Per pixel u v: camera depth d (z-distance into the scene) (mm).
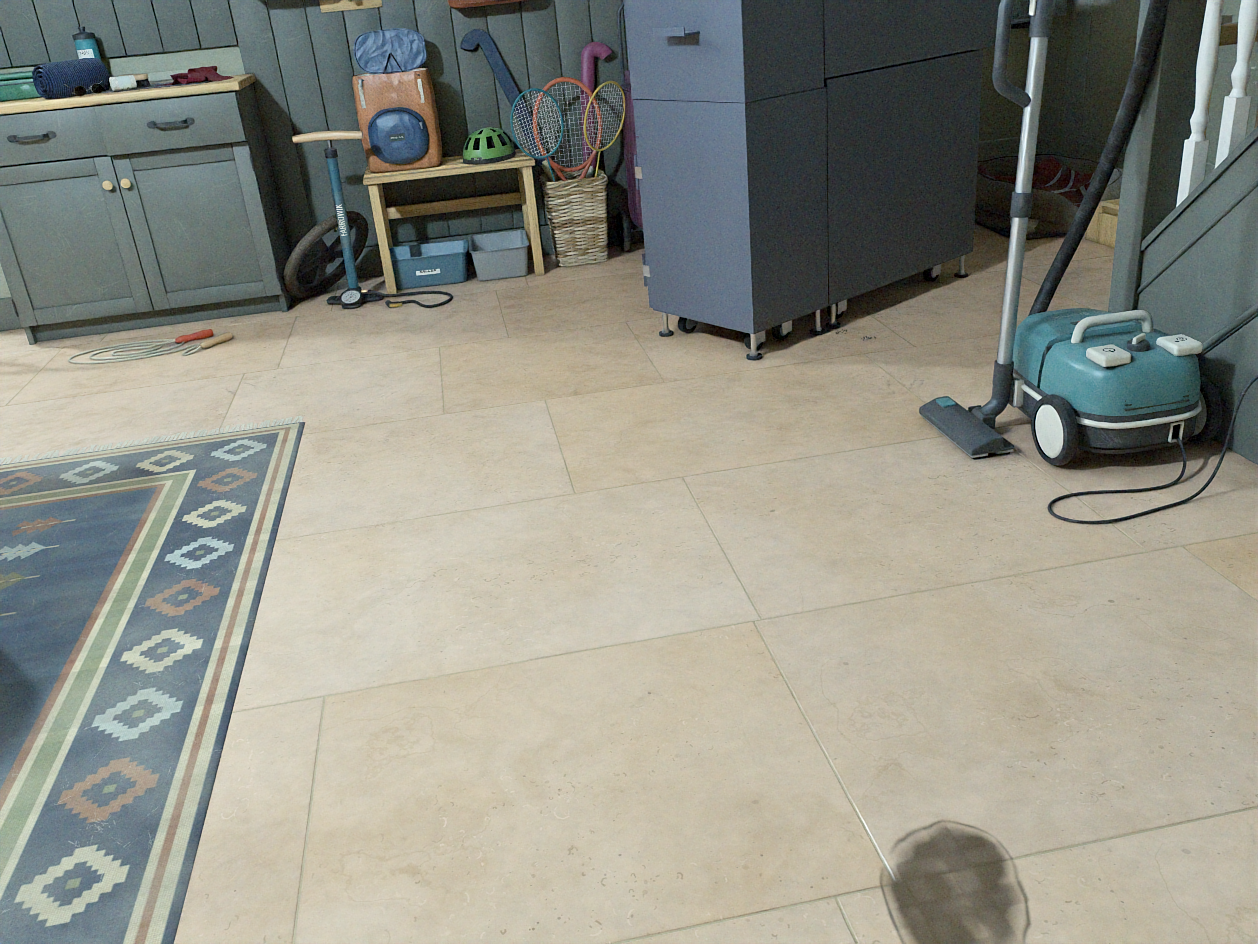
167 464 2691
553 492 2368
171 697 1770
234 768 1599
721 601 1905
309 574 2122
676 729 1595
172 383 3301
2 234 3654
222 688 1781
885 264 3300
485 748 1592
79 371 3494
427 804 1493
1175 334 2390
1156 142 2355
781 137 2856
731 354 3103
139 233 3732
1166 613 1758
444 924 1299
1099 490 2149
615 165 4328
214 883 1392
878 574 1943
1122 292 2539
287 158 4095
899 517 2130
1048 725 1533
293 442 2754
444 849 1412
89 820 1514
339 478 2536
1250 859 1285
